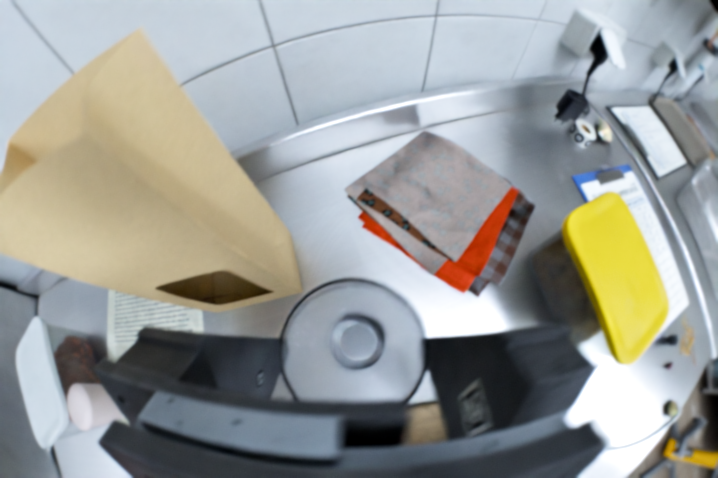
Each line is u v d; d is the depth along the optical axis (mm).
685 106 463
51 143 86
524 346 56
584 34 216
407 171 331
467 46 272
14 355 232
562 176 326
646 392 193
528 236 299
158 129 97
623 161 329
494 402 60
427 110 336
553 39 265
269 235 239
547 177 327
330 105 318
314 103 307
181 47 174
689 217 257
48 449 210
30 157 81
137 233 101
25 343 195
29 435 186
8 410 167
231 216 170
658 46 247
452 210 302
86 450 226
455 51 278
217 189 154
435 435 223
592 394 216
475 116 377
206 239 120
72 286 332
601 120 350
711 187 241
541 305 267
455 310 278
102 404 182
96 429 242
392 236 307
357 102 328
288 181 355
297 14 190
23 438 169
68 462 211
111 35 126
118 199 76
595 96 396
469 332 268
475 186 310
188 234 111
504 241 289
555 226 300
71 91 70
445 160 325
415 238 298
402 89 327
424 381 255
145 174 75
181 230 107
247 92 255
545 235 297
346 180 347
